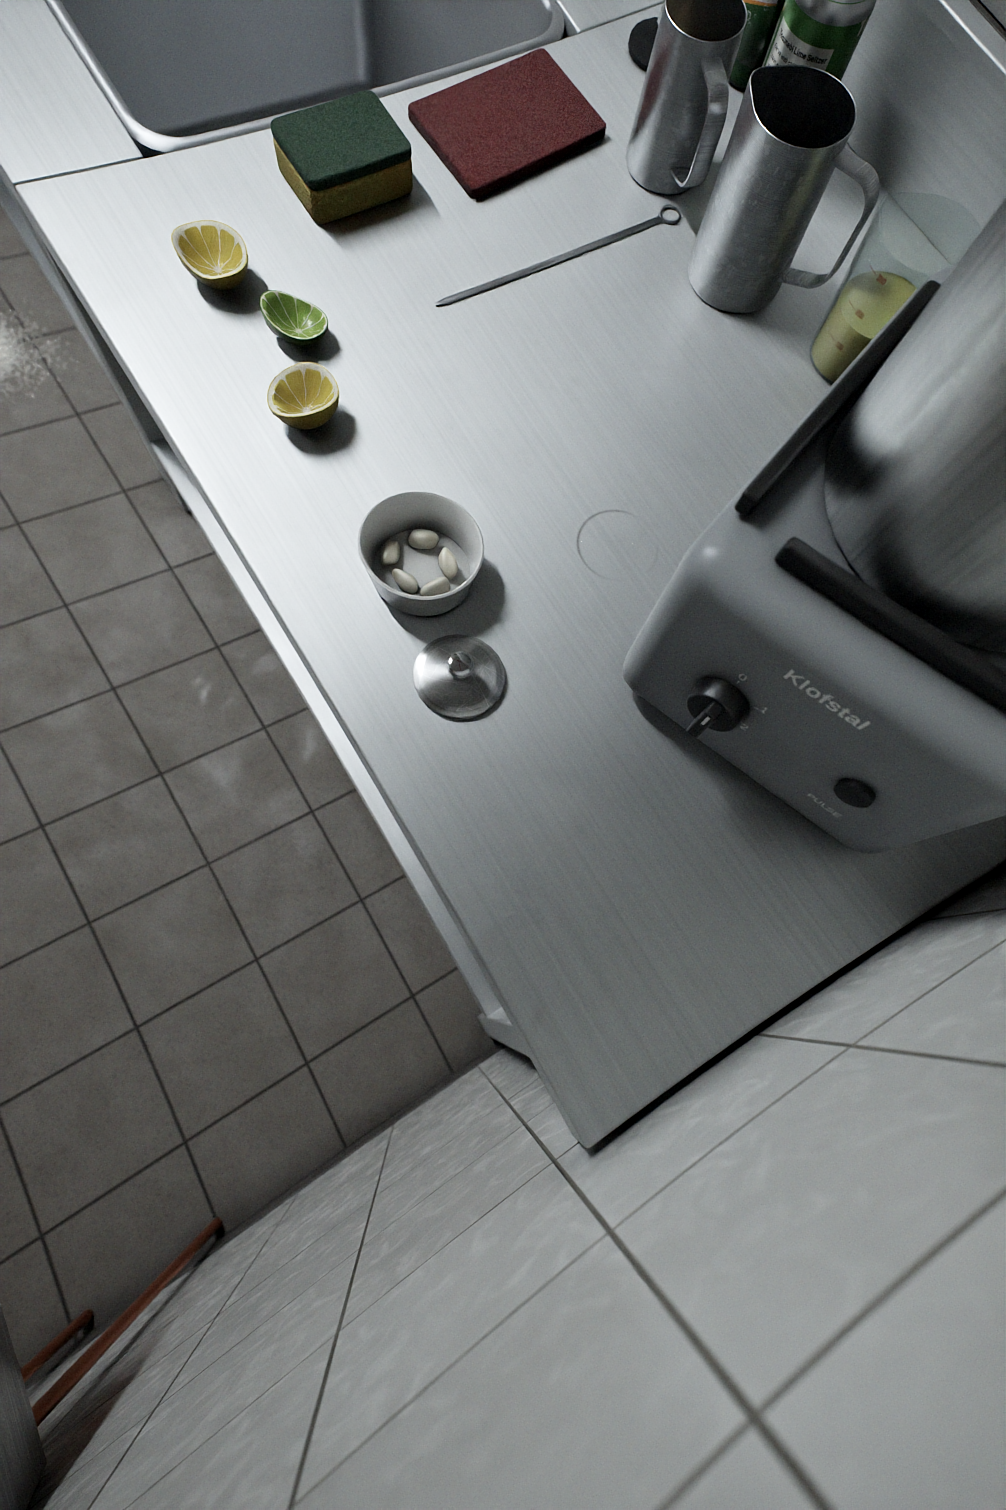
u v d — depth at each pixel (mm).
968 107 653
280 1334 515
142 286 602
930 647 363
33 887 1302
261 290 616
